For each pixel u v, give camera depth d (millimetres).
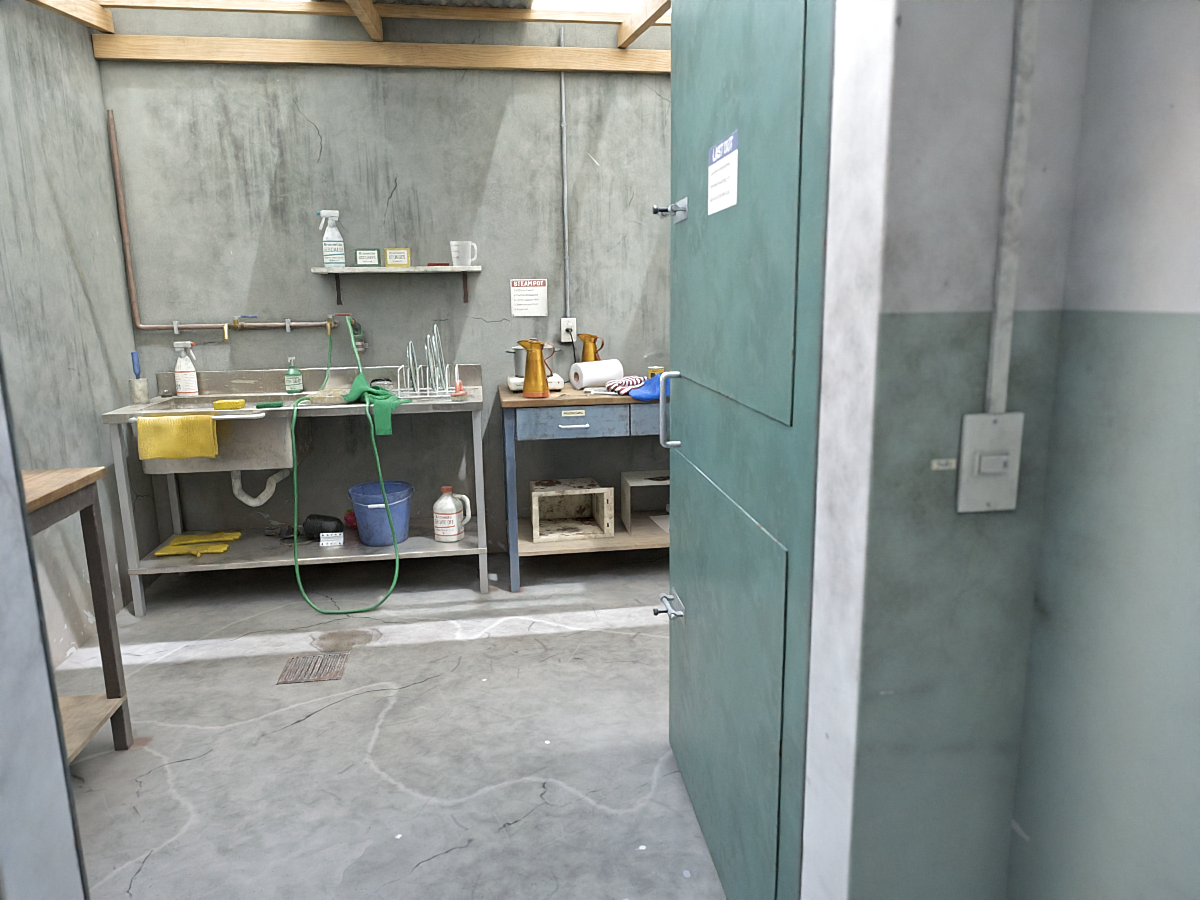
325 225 3726
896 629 981
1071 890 958
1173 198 777
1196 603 771
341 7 3455
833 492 1037
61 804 1003
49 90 3049
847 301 974
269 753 2352
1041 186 899
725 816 1708
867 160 910
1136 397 831
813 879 1161
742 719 1549
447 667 2878
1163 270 792
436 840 1965
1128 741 862
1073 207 907
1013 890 1067
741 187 1428
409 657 2962
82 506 2157
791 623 1262
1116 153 843
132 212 3596
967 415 932
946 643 996
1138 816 852
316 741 2411
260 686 2758
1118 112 838
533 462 4090
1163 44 780
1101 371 876
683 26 1826
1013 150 875
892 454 935
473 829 2003
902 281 896
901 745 1015
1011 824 1065
